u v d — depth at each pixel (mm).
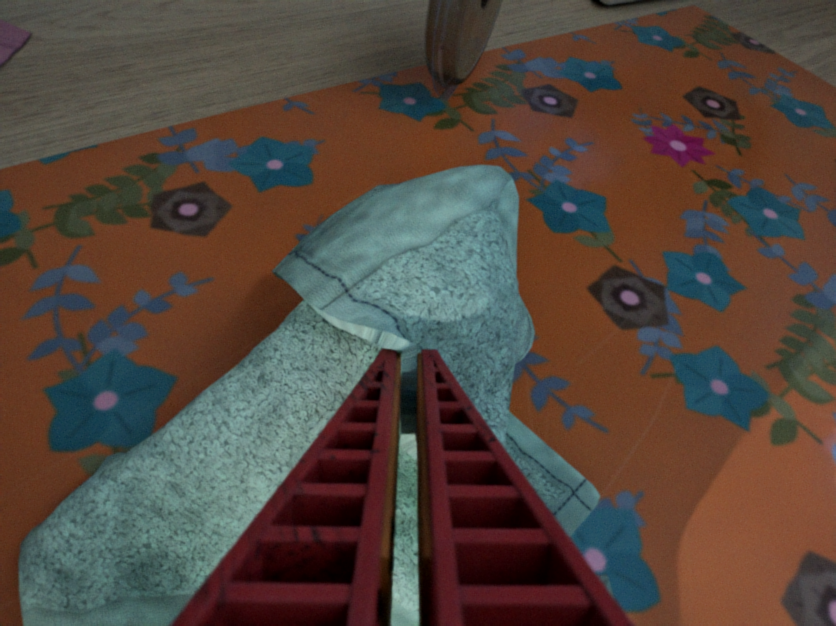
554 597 65
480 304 162
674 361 286
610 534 228
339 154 355
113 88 372
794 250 352
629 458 250
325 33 448
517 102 416
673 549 227
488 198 177
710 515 238
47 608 165
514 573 76
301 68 413
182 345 258
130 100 366
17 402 232
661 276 323
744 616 214
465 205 172
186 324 265
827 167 416
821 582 226
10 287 266
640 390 273
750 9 590
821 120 459
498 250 171
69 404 234
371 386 129
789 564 229
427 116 391
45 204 300
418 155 364
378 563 70
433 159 363
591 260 324
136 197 311
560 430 255
